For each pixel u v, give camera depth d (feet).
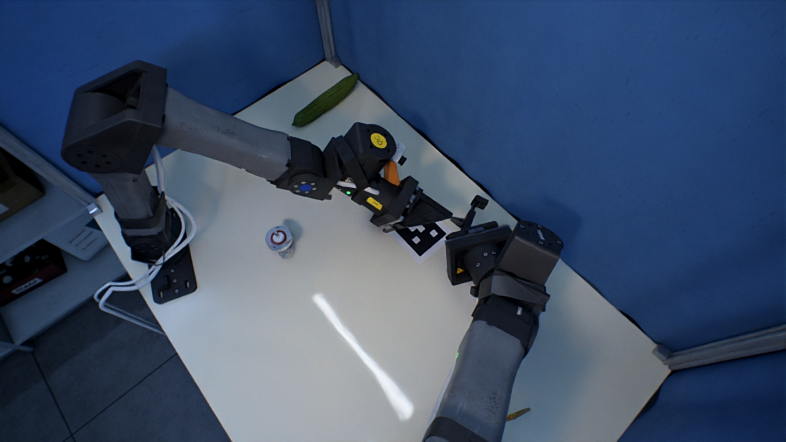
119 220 2.045
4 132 2.136
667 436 1.848
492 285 1.618
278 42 3.014
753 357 1.840
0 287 4.993
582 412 2.252
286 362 2.368
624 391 2.300
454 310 2.504
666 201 1.775
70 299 5.120
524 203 2.624
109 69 2.334
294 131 3.115
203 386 2.311
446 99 2.593
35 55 2.062
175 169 2.961
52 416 4.819
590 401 2.277
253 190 2.883
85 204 2.749
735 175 1.490
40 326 4.970
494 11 1.903
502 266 1.663
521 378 2.330
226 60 2.820
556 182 2.277
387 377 2.332
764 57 1.213
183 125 1.572
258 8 2.726
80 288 5.183
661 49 1.435
